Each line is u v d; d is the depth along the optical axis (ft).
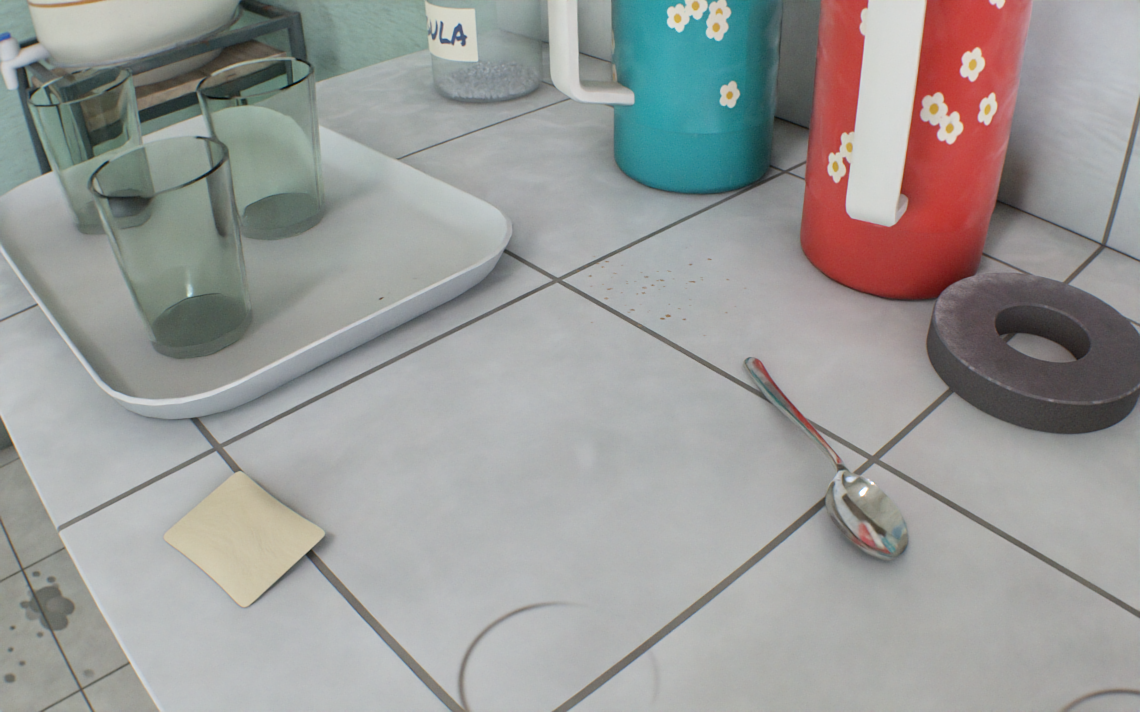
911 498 1.204
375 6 3.505
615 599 1.090
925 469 1.248
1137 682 0.932
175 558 1.147
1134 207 1.656
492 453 1.306
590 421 1.357
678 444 1.311
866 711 0.944
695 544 1.157
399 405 1.397
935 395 1.379
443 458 1.300
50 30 3.260
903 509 1.189
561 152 2.123
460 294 1.643
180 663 1.011
